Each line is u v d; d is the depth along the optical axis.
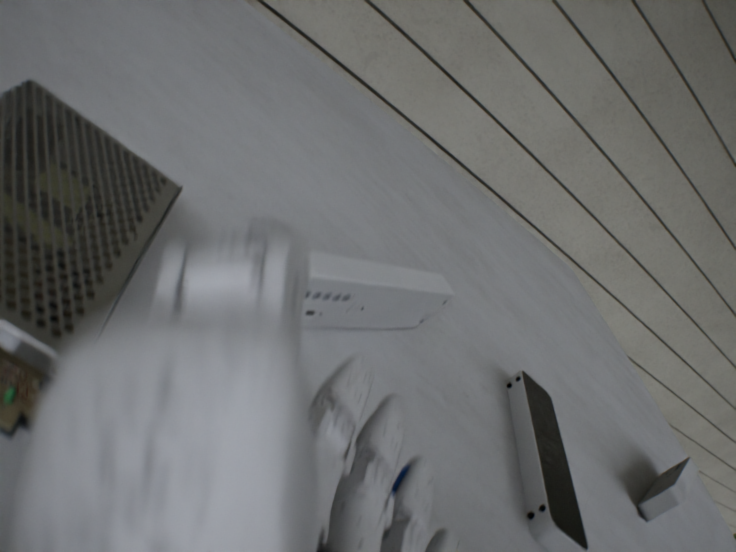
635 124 1.189
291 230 0.460
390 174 0.769
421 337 0.500
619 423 0.778
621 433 0.753
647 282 1.548
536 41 1.030
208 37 0.624
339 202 0.572
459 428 0.440
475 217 0.965
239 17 0.765
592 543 0.471
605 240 1.409
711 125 1.222
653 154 1.252
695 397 2.059
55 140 0.261
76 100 0.363
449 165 1.105
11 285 0.193
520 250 1.055
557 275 1.162
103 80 0.404
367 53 0.997
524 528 0.409
